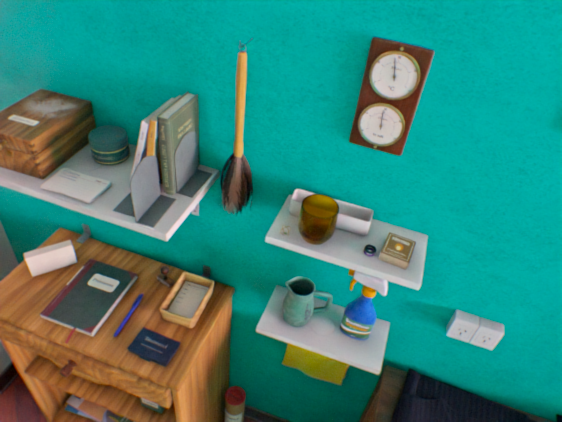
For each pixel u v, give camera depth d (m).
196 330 1.192
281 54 0.850
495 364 1.182
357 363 1.104
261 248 1.198
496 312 1.069
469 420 1.172
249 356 1.554
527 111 0.768
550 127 0.771
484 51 0.732
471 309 1.089
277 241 0.932
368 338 1.161
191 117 0.953
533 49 0.707
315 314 1.201
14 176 0.973
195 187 1.010
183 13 0.862
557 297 0.985
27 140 0.912
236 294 1.359
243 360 1.584
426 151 0.875
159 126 0.874
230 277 1.317
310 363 1.334
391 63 0.778
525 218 0.893
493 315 1.078
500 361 1.168
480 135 0.821
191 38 0.889
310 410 1.651
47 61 1.043
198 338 1.174
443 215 0.952
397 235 0.946
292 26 0.810
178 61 0.931
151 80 0.981
